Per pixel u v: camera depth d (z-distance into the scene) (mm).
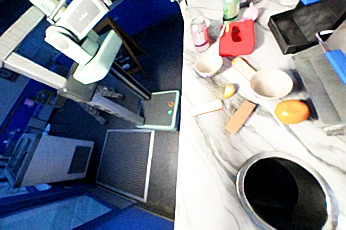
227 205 245
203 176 292
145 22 2373
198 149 324
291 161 223
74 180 1684
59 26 387
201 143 326
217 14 503
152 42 2398
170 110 1183
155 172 1280
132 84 1089
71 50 446
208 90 378
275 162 568
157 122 1201
